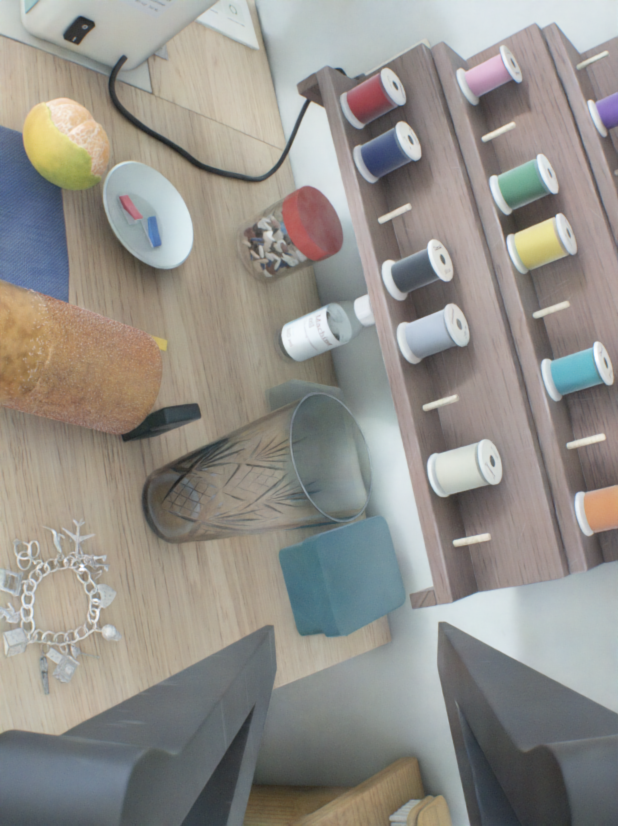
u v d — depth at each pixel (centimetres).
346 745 82.6
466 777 12.3
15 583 47.5
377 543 72.4
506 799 11.5
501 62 58.5
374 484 81.0
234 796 11.9
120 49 64.0
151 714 10.7
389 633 78.8
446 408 59.2
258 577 65.7
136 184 64.9
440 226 59.6
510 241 58.0
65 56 63.3
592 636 66.2
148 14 60.3
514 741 9.5
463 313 58.4
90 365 47.9
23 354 44.2
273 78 90.5
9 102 57.1
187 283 68.5
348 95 60.8
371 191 61.0
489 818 11.2
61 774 8.0
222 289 72.2
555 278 59.3
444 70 60.7
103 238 61.8
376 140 59.3
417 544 77.6
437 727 75.7
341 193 84.0
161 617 56.4
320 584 65.2
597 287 57.2
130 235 63.5
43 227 56.9
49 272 56.3
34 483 50.9
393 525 79.4
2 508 48.5
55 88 61.5
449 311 55.5
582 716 10.0
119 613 53.5
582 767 7.6
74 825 7.6
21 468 50.4
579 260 58.1
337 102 60.8
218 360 69.1
